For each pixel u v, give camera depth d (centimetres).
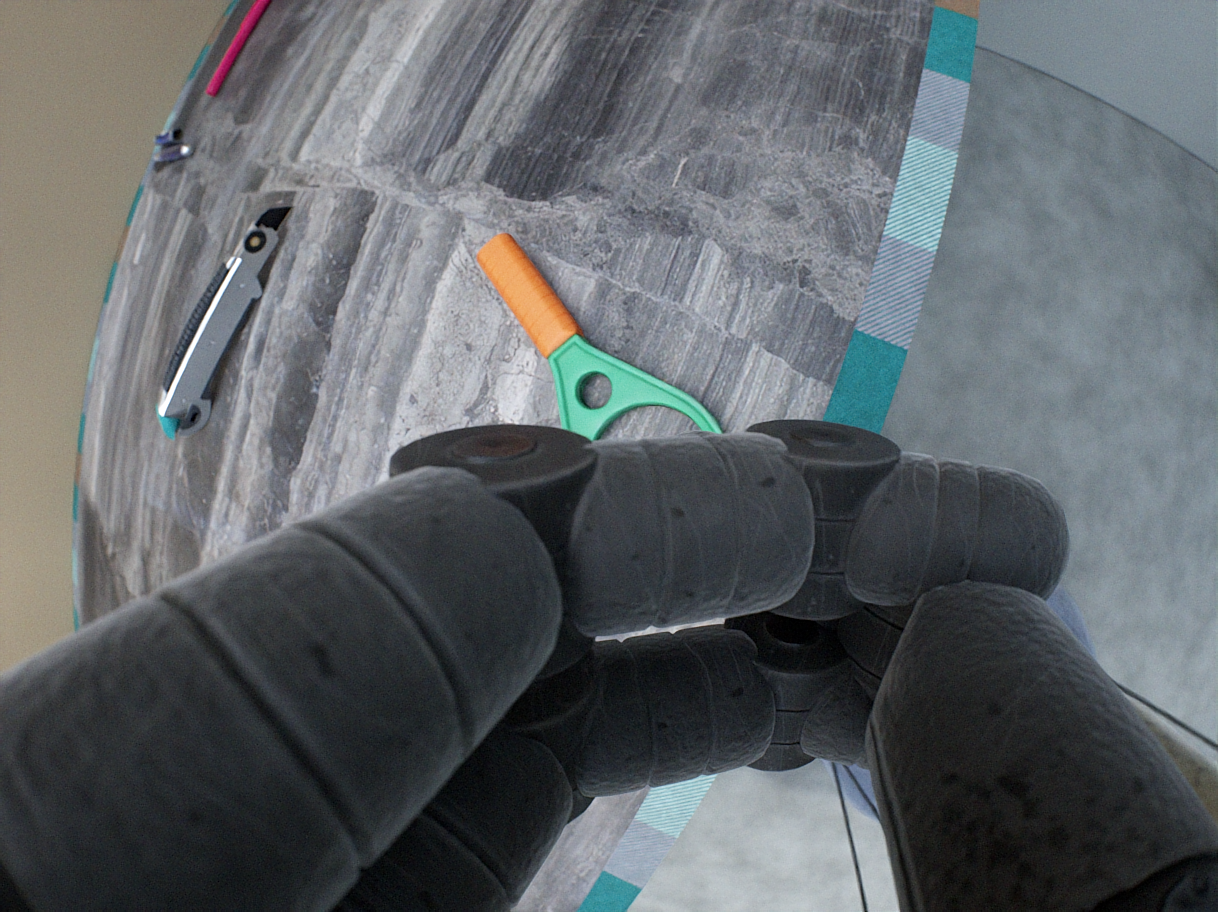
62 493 41.4
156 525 33.6
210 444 30.2
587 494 5.3
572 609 5.4
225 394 29.6
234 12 34.8
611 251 20.9
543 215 21.9
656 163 20.3
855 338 18.0
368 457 25.0
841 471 5.6
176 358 25.7
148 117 35.4
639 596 5.3
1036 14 60.0
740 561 5.5
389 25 25.9
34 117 23.4
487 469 5.0
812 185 18.2
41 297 32.7
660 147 20.2
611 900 21.0
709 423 18.5
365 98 26.1
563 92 21.7
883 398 17.7
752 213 19.0
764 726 6.6
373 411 24.9
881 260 17.6
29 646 38.4
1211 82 41.2
